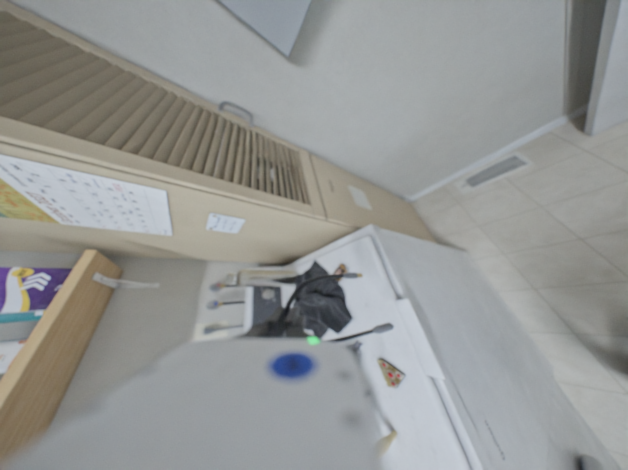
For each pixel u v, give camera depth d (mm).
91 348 519
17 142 232
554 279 718
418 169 977
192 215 437
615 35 409
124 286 628
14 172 269
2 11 319
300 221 528
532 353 617
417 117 686
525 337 676
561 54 538
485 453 250
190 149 388
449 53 509
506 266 836
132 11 386
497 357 448
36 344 332
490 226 910
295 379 62
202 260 824
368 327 384
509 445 292
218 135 474
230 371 66
